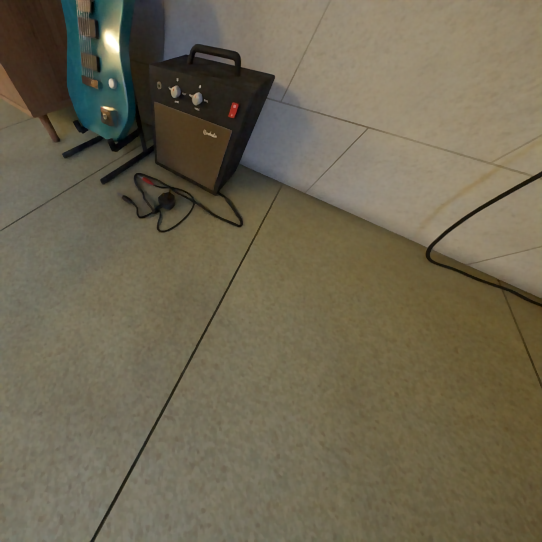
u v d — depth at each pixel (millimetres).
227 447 252
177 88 389
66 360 304
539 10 229
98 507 218
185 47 524
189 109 413
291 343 332
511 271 402
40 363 300
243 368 307
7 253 417
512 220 355
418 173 396
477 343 342
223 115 374
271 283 400
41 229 461
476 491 234
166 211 515
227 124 381
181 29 500
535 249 360
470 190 365
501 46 258
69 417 264
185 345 324
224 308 364
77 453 243
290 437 260
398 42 309
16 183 559
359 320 360
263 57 432
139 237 459
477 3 250
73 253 424
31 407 268
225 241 462
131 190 561
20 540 202
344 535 212
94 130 580
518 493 233
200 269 413
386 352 328
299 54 392
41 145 691
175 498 225
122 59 413
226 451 250
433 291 402
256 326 347
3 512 213
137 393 283
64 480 229
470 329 357
